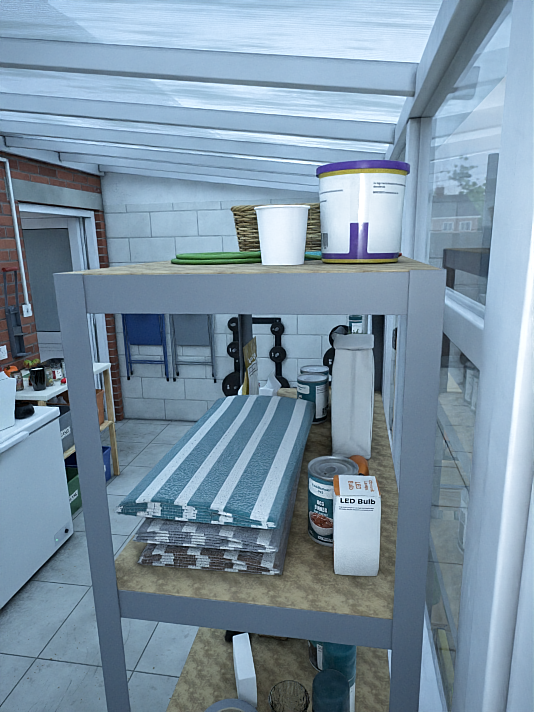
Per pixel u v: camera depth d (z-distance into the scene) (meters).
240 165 2.924
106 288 0.534
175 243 4.434
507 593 0.428
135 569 0.668
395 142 1.624
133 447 4.255
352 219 0.583
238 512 0.636
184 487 0.688
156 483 0.704
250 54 1.139
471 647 0.506
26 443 2.500
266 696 0.923
